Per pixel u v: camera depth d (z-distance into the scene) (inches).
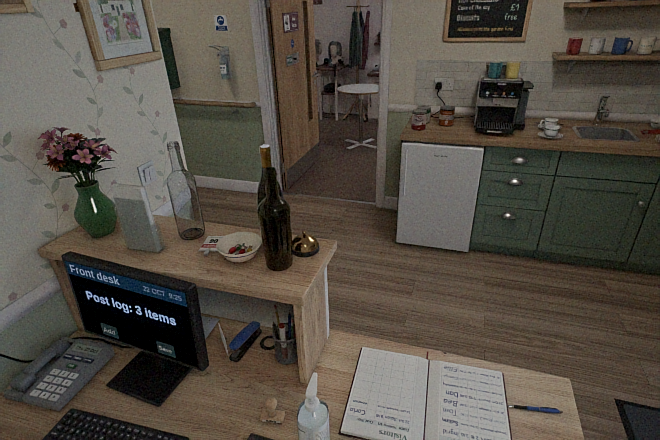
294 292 41.43
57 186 52.19
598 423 74.83
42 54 48.55
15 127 46.65
